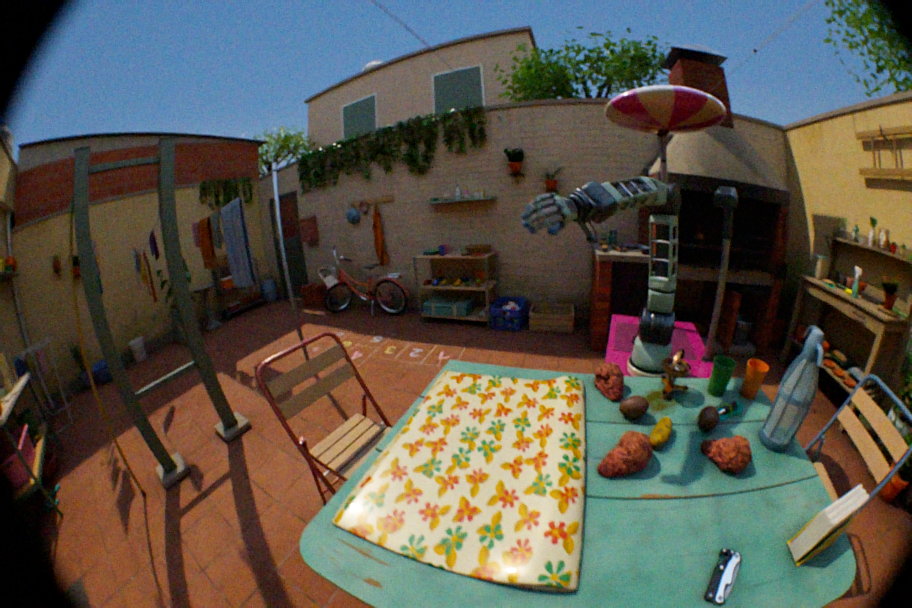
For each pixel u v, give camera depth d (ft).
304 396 2.890
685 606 0.580
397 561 1.100
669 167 5.901
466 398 2.564
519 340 9.131
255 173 14.303
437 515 1.405
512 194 9.828
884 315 1.529
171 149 2.992
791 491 0.838
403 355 8.562
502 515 1.389
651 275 3.005
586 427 2.061
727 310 6.559
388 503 1.471
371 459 1.856
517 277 10.720
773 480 1.006
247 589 1.686
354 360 8.312
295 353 8.771
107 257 5.712
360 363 8.128
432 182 10.648
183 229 9.910
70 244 1.318
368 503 1.454
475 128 9.454
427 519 1.375
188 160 9.584
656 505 1.247
